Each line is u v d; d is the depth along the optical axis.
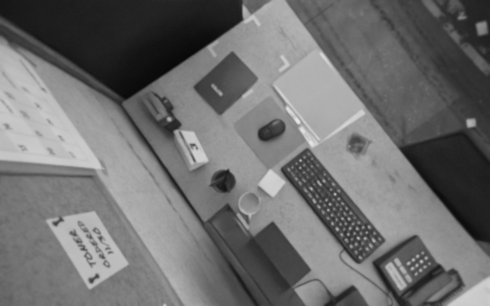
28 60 0.636
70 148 0.529
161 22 0.959
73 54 0.849
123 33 0.896
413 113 1.827
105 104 0.932
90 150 0.600
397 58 1.862
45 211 0.354
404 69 1.854
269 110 1.057
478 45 1.868
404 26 1.882
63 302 0.297
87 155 0.572
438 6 1.894
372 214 1.024
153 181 0.854
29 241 0.307
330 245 1.013
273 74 1.075
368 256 0.995
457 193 0.990
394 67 1.856
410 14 1.890
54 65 0.751
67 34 0.781
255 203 1.020
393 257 0.970
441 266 0.984
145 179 0.800
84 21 0.777
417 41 1.872
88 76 0.970
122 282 0.397
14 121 0.438
